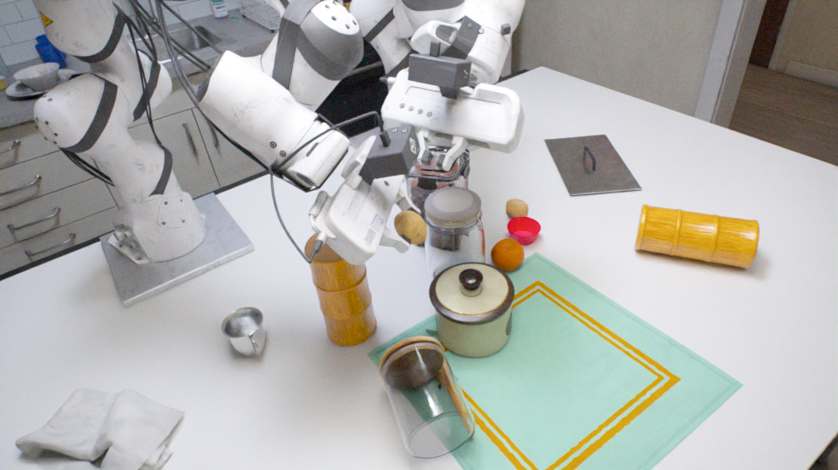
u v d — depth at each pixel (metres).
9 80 2.016
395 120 0.746
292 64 0.634
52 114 0.854
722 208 1.108
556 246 1.059
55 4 0.796
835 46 3.244
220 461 0.753
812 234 1.019
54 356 0.942
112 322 0.998
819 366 0.788
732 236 0.921
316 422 0.790
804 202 1.099
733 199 1.129
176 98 2.055
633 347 0.845
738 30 2.038
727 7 2.023
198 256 1.109
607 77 2.641
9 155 1.826
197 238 1.137
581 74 2.771
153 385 0.871
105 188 2.059
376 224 0.652
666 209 0.982
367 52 2.419
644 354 0.833
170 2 2.401
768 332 0.846
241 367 0.885
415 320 0.935
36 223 1.934
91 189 2.031
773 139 2.891
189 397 0.846
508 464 0.711
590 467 0.698
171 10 0.671
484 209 1.180
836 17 3.180
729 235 0.923
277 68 0.645
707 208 1.113
